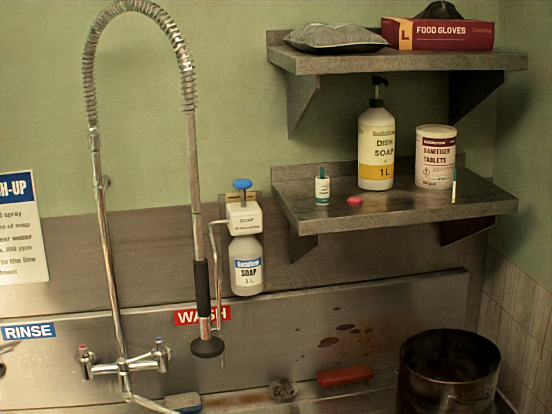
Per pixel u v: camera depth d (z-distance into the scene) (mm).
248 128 1587
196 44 1495
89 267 1627
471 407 1471
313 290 1746
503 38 1603
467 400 1424
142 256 1644
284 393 1721
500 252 1754
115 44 1459
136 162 1562
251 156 1611
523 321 1647
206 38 1495
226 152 1596
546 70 1428
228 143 1590
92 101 1399
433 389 1467
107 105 1503
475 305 1893
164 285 1682
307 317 1754
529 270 1604
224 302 1698
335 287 1757
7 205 1525
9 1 1374
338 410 1688
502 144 1686
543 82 1449
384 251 1770
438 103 1657
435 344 1698
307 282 1756
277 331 1751
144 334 1680
